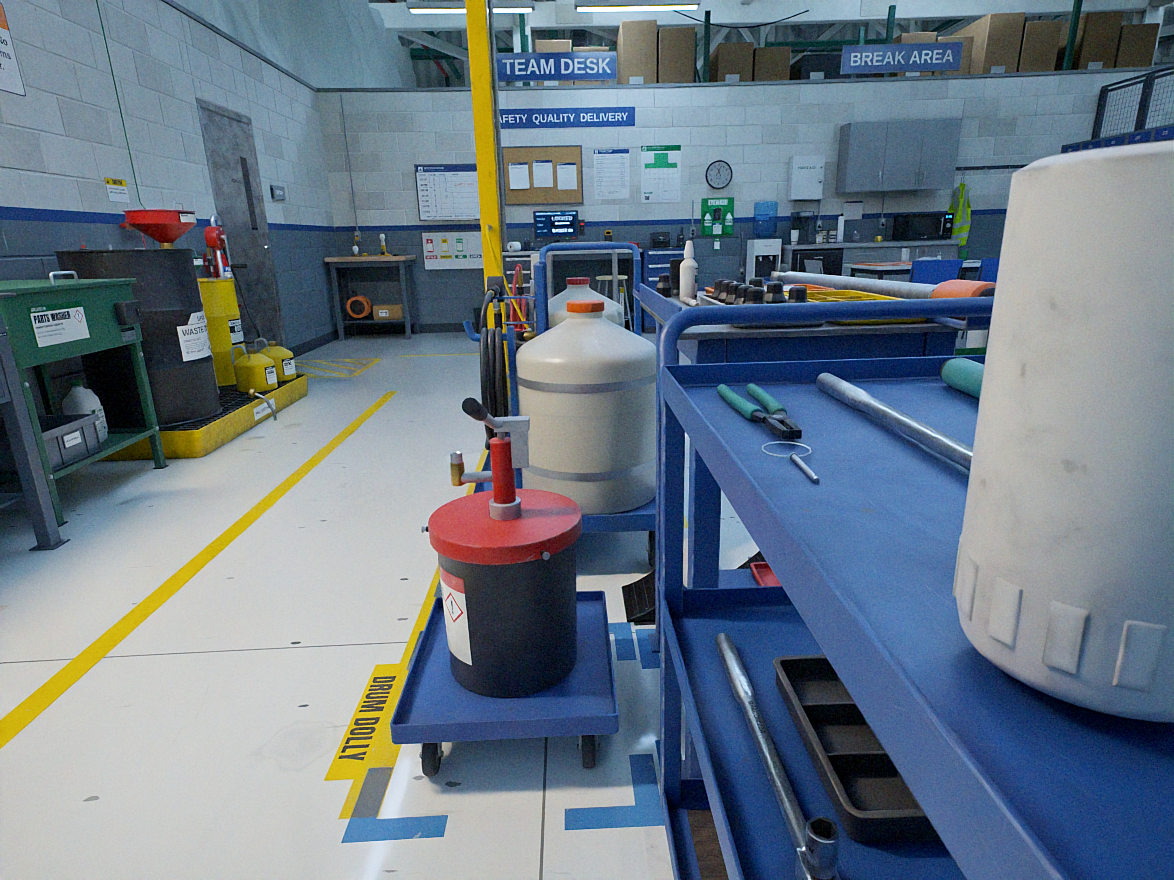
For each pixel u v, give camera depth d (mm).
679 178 8018
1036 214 263
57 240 3705
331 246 7916
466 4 2830
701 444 672
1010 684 316
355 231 8006
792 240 7754
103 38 4155
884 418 717
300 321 6921
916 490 551
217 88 5466
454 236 8083
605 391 2099
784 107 7857
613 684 1449
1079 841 237
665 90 7763
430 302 8305
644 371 2162
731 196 8097
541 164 7902
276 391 4528
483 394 2200
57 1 3809
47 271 3626
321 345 7477
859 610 379
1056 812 248
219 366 4664
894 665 280
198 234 5086
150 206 4524
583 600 1837
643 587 2096
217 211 5374
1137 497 251
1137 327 240
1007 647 296
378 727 1582
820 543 461
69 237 3792
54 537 2597
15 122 3472
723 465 577
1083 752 276
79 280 3136
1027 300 269
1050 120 8007
